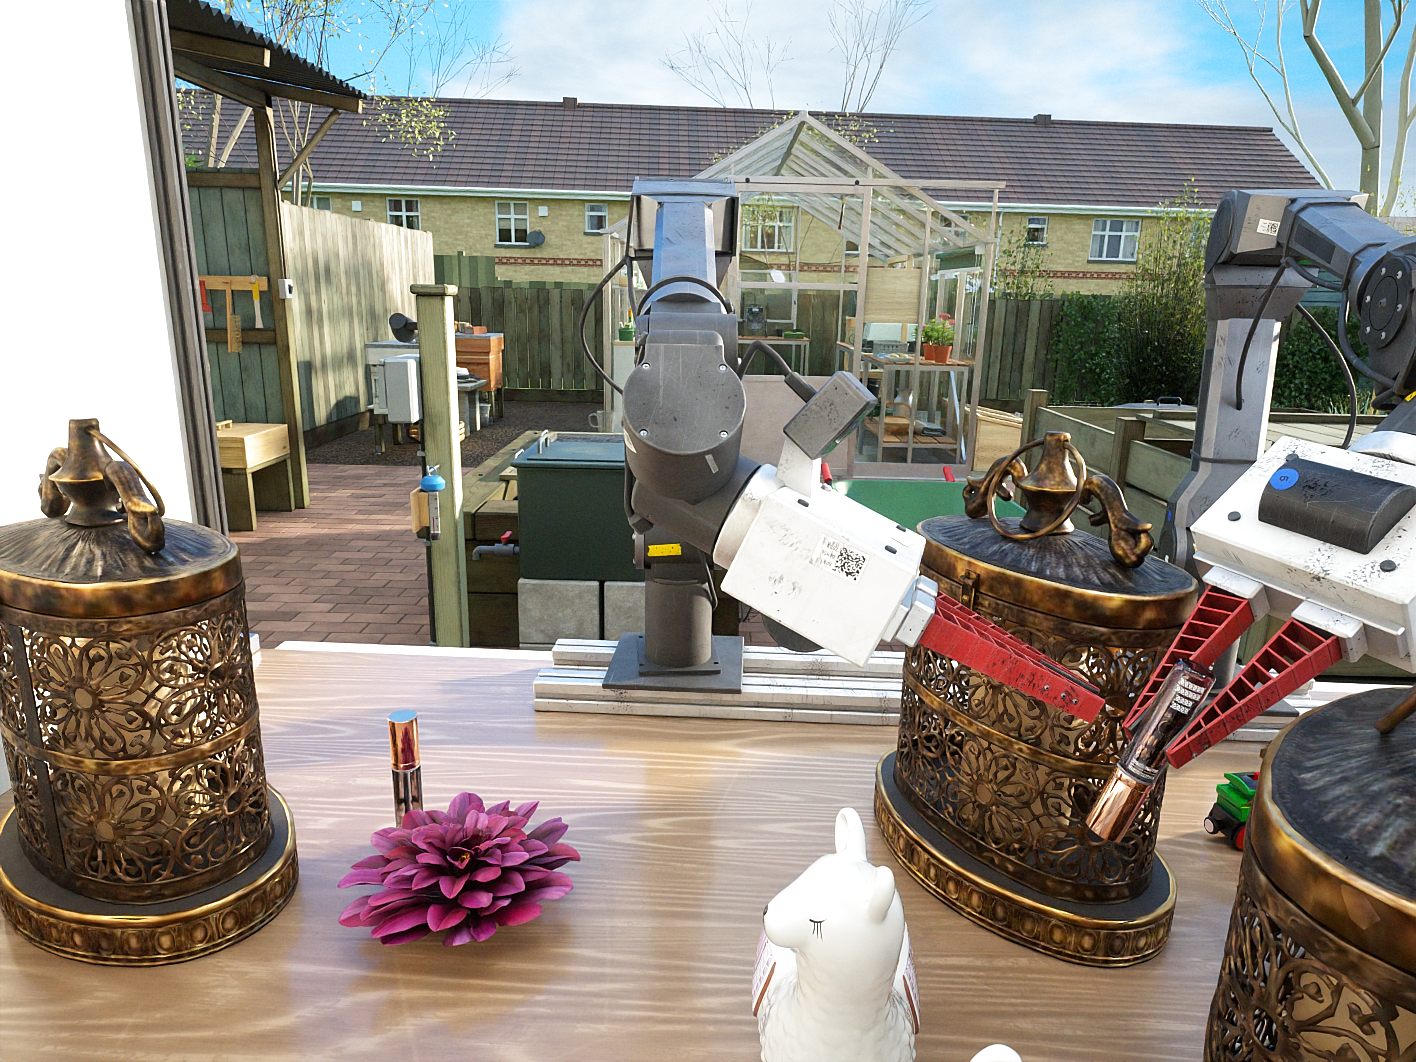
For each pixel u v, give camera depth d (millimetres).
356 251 7670
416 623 3382
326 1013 481
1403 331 482
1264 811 286
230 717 523
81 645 561
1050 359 9963
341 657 940
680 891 585
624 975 512
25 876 535
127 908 510
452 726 798
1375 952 246
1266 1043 434
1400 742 303
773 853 627
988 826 593
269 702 835
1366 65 11773
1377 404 492
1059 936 528
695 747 771
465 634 2526
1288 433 2613
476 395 7899
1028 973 521
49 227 703
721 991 502
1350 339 9778
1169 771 750
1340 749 311
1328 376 9907
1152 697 446
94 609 468
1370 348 515
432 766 731
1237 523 468
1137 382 8290
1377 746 305
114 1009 480
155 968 509
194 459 887
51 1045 457
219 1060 450
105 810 499
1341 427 2771
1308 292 11198
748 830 653
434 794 690
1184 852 639
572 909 566
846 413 440
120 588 469
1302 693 876
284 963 515
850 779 726
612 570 2648
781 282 5967
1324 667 425
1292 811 281
